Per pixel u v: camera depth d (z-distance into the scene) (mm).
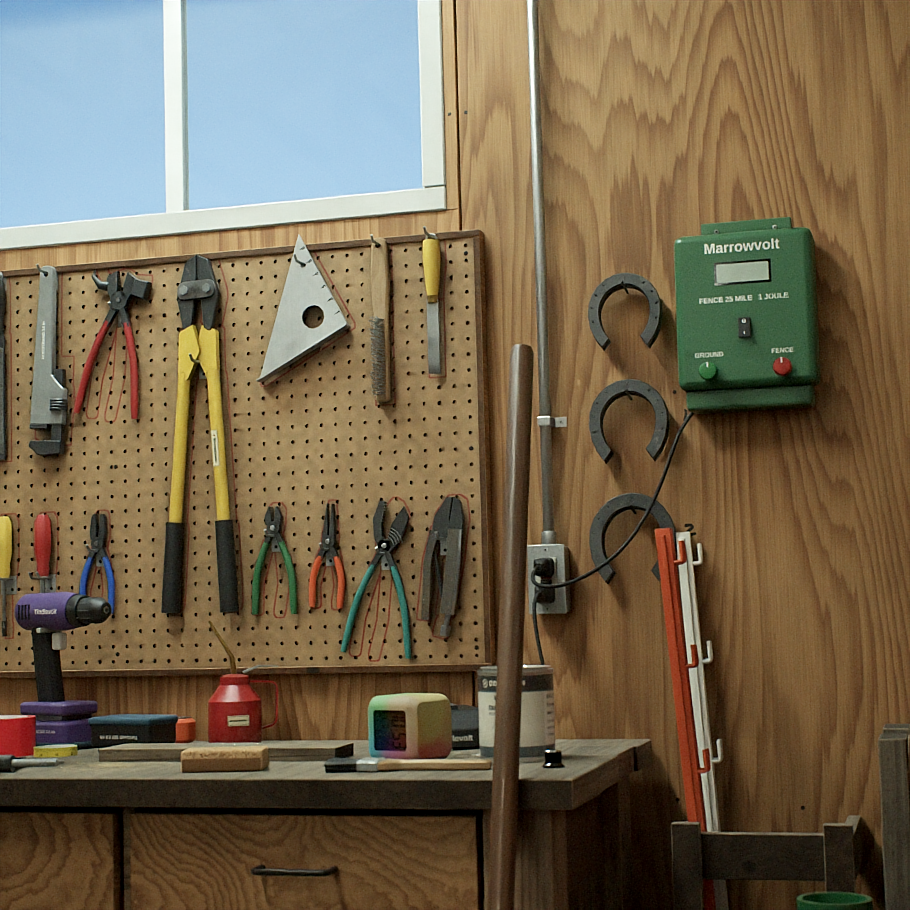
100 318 2950
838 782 2582
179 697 2885
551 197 2771
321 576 2805
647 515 2623
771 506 2639
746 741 2624
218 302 2871
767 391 2594
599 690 2692
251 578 2838
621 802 2578
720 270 2611
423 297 2792
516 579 2162
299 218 2885
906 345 2602
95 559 2919
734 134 2697
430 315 2765
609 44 2764
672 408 2693
